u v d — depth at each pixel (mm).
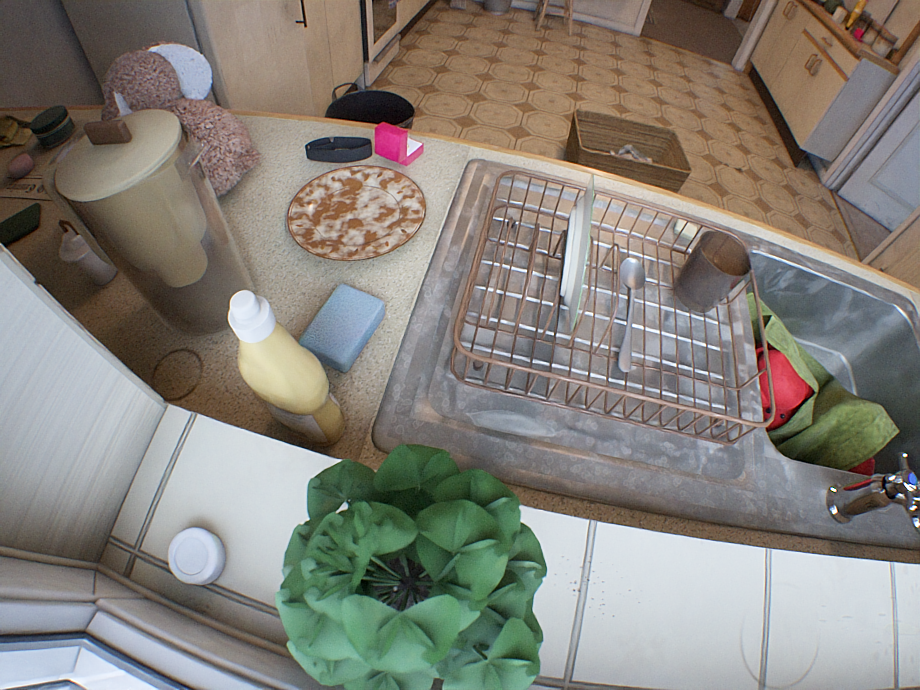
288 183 652
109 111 486
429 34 2904
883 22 1767
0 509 165
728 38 3748
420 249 598
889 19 1729
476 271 570
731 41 3709
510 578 157
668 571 274
